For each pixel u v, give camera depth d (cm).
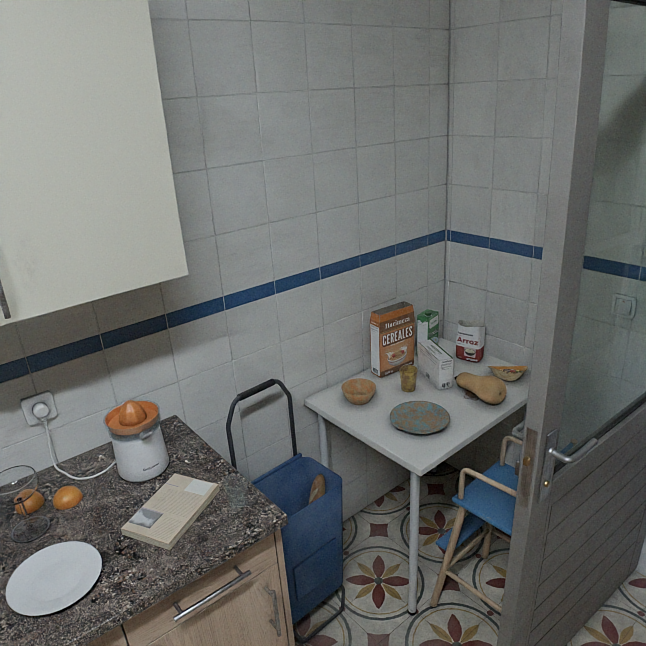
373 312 214.9
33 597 107.9
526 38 185.0
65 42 97.5
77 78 100.6
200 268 166.4
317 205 189.2
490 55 197.5
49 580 112.1
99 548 121.2
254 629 138.3
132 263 117.6
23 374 140.6
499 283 224.8
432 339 232.4
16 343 137.5
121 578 112.9
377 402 202.9
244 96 160.2
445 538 197.2
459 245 235.3
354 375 223.5
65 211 105.8
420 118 210.4
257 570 132.9
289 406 190.9
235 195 167.4
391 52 192.0
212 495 134.9
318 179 186.4
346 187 195.5
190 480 139.4
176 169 152.9
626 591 201.7
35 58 95.1
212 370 179.4
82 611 105.4
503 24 189.8
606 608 195.7
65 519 130.5
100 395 156.2
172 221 121.0
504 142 204.0
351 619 200.3
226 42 152.0
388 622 198.1
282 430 207.4
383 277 221.0
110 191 110.4
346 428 190.9
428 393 206.6
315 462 196.4
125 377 159.8
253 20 155.4
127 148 110.3
